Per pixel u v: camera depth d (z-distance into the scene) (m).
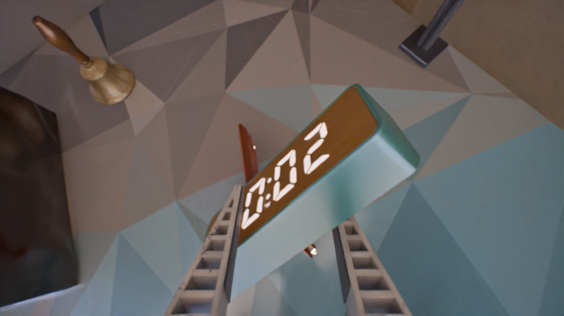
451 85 0.477
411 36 0.491
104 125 0.489
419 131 0.458
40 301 0.418
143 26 0.539
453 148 0.448
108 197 0.455
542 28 0.532
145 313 0.407
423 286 0.398
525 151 0.441
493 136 0.450
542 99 0.621
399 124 0.463
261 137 0.469
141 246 0.432
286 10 0.533
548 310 0.383
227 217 0.167
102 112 0.495
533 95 0.630
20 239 0.352
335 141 0.145
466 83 0.476
